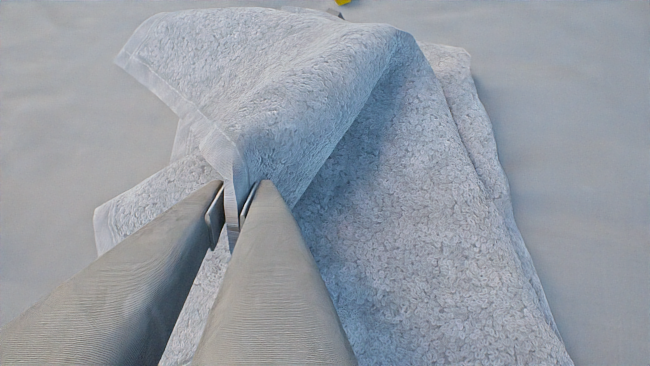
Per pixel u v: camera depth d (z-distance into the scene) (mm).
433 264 157
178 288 88
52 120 216
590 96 211
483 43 227
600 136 201
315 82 139
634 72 216
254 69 188
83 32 241
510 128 204
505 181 177
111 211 172
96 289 78
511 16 235
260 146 125
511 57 223
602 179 192
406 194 166
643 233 180
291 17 192
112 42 237
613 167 194
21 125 215
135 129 211
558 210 186
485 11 237
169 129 211
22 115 218
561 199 188
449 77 188
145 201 169
